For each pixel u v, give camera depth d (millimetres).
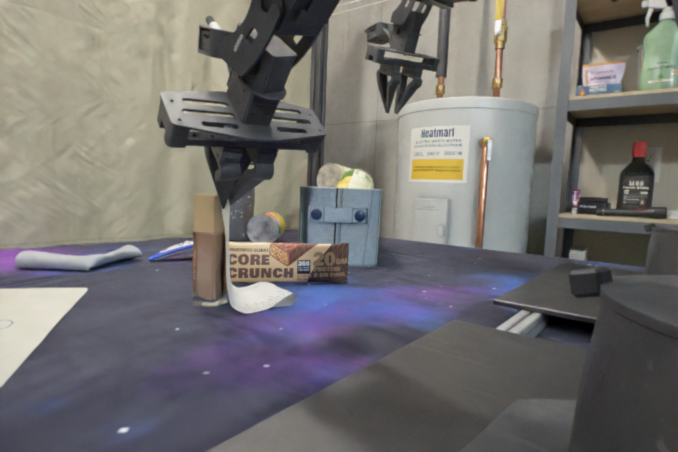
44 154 850
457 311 506
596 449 123
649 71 1138
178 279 615
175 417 250
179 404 265
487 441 177
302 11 300
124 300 494
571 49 1221
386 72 782
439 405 224
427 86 1854
